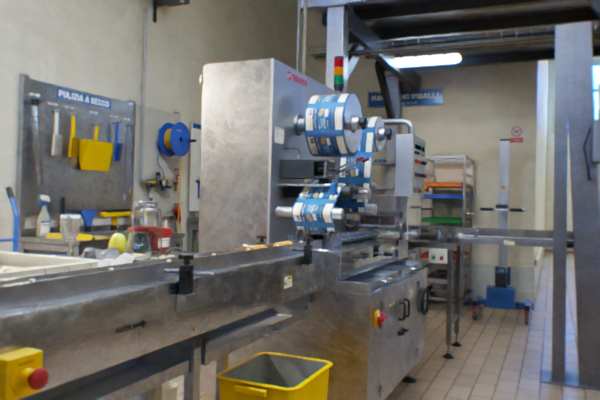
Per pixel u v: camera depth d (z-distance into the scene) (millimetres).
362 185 3179
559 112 3669
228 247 2787
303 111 3038
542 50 5797
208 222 2836
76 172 3889
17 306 1157
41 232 3499
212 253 1946
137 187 4462
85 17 3996
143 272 1509
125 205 4341
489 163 6313
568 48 3637
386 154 6636
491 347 4488
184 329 1593
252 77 2751
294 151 2942
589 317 3560
